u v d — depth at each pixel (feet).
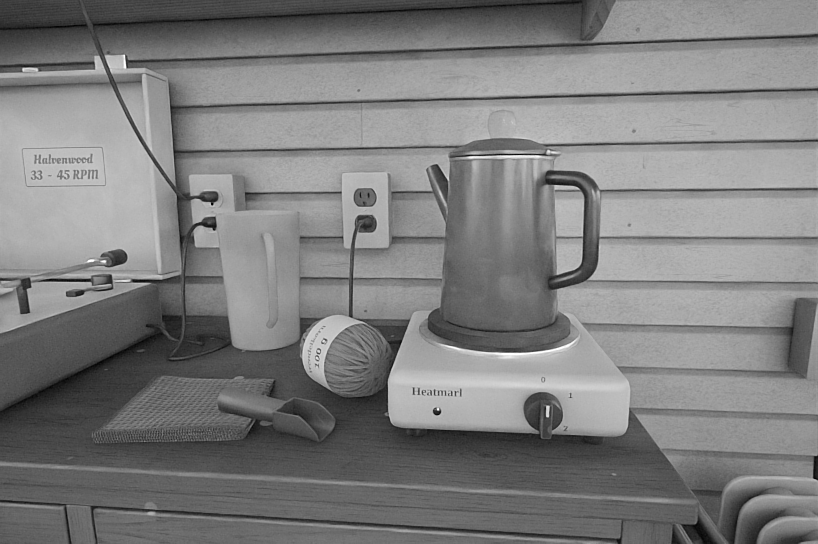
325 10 2.433
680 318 2.575
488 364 1.506
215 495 1.359
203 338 2.525
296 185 2.665
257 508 1.398
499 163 1.561
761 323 2.535
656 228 2.509
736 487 2.334
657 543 1.288
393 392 1.462
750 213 2.459
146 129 2.423
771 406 2.610
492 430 1.453
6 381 1.668
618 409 1.393
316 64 2.558
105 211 2.682
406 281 2.717
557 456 1.415
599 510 1.246
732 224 2.470
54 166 2.674
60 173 2.676
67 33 2.662
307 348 1.810
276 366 2.130
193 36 2.590
